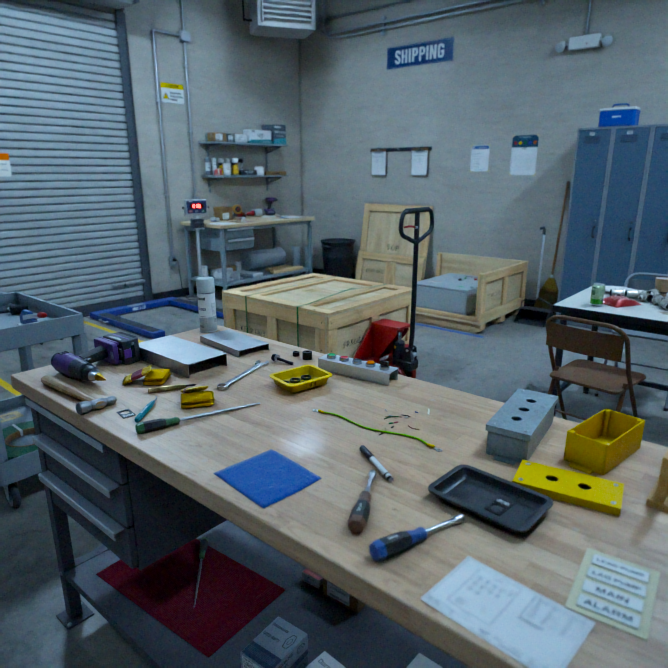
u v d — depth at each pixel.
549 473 1.059
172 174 6.353
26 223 5.223
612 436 1.227
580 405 3.581
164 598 1.689
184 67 6.216
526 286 6.115
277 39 7.132
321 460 1.139
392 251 7.056
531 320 5.623
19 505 2.461
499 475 1.081
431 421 1.317
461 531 0.913
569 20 5.267
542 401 1.256
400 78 6.557
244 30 6.727
